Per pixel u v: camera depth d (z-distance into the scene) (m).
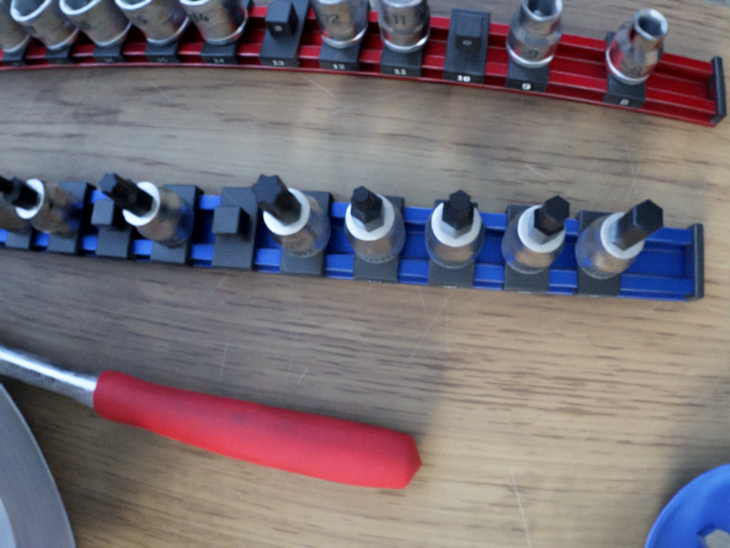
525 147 0.203
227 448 0.166
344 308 0.193
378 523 0.179
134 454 0.184
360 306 0.193
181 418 0.166
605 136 0.204
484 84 0.204
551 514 0.179
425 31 0.188
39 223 0.170
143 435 0.185
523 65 0.193
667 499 0.178
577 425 0.184
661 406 0.185
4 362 0.169
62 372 0.171
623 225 0.147
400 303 0.193
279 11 0.190
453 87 0.208
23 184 0.156
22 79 0.215
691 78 0.204
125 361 0.190
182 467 0.183
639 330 0.190
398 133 0.205
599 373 0.188
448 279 0.182
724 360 0.187
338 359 0.190
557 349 0.189
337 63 0.198
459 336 0.191
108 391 0.167
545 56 0.187
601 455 0.182
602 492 0.180
